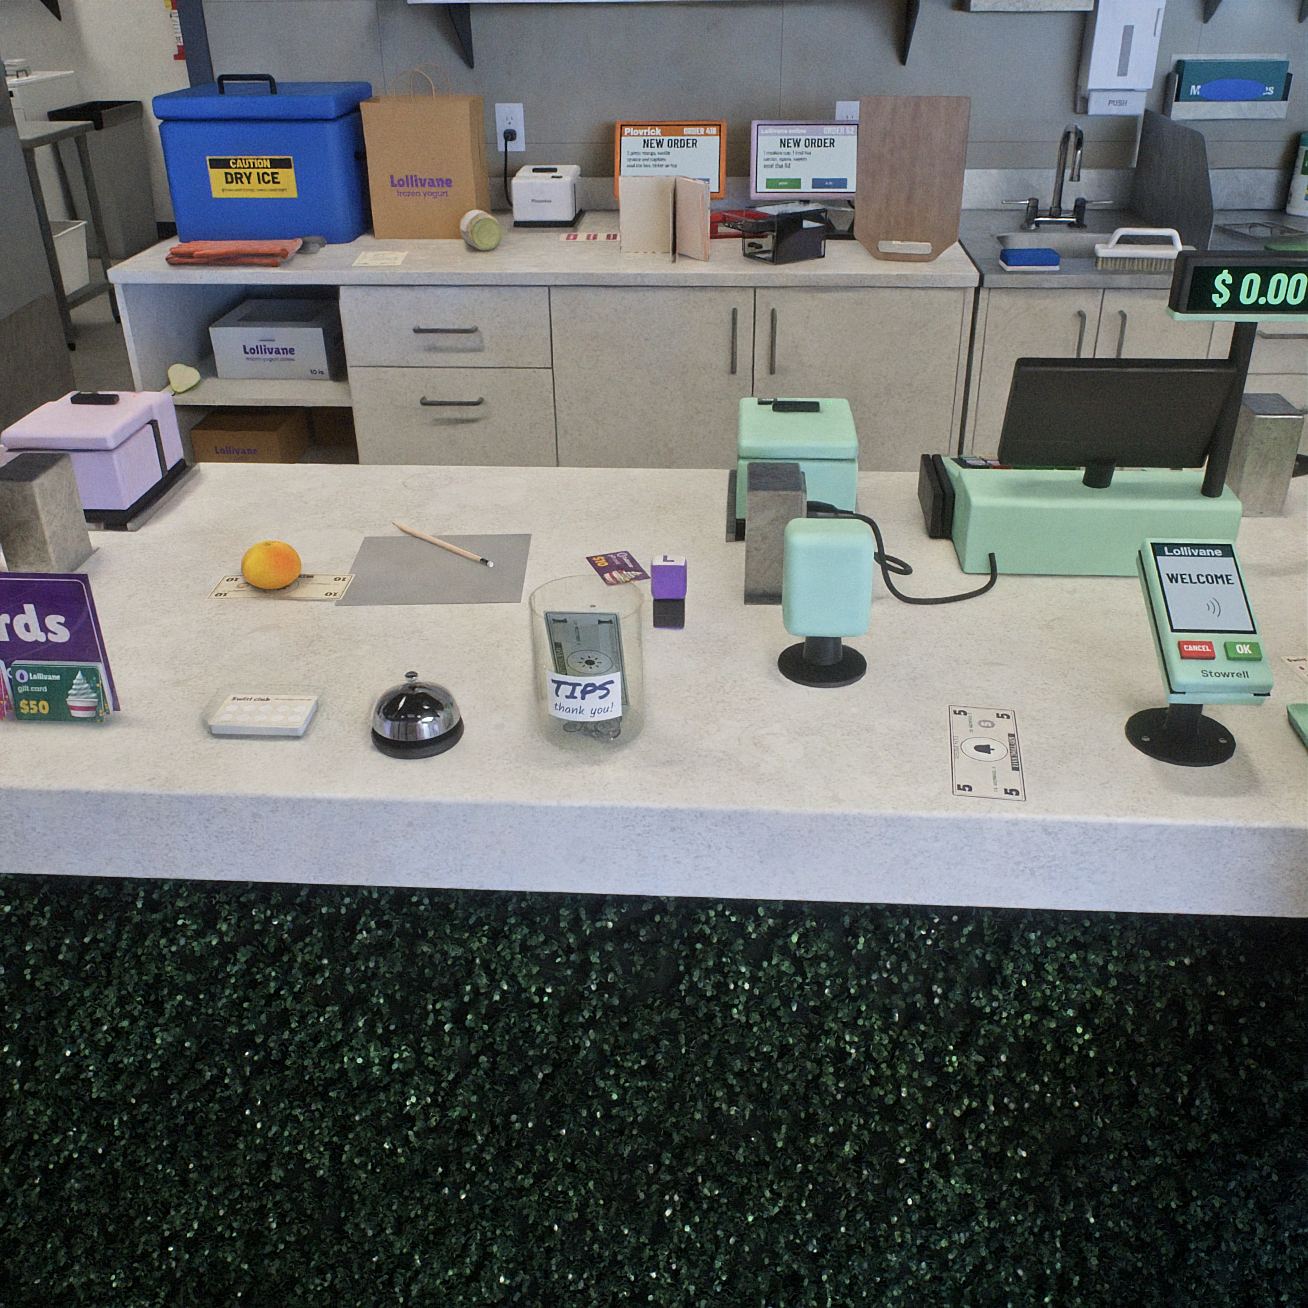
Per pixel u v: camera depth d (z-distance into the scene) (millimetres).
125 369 5327
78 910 1296
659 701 1262
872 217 2786
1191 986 1269
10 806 1158
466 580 1503
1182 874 1107
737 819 1112
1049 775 1143
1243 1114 1316
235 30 3267
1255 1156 1365
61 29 7195
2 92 4261
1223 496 1456
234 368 3121
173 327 3113
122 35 7188
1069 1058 1301
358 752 1188
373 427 2969
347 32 3252
